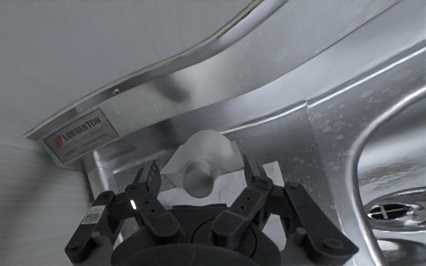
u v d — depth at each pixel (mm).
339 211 302
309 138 295
